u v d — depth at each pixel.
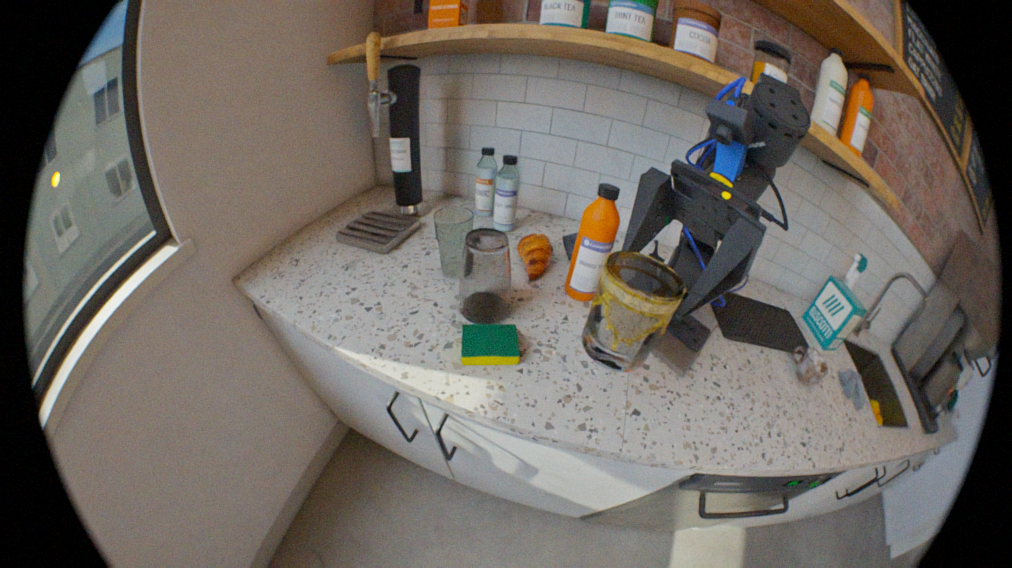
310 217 0.655
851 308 0.329
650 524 0.632
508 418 0.320
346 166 0.724
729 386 0.364
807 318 0.482
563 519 0.855
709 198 0.196
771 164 0.162
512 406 0.333
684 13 0.266
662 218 0.259
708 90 0.382
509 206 0.625
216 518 0.302
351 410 0.709
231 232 0.417
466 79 0.601
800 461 0.234
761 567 0.486
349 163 0.731
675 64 0.298
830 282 0.406
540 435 0.311
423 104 0.673
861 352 0.452
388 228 0.638
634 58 0.344
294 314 0.401
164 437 0.222
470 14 0.483
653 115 0.527
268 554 0.457
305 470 0.755
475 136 0.701
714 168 0.201
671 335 0.434
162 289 0.254
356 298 0.450
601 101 0.550
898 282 0.337
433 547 0.723
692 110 0.481
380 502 0.824
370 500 0.820
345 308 0.429
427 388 0.340
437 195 0.824
